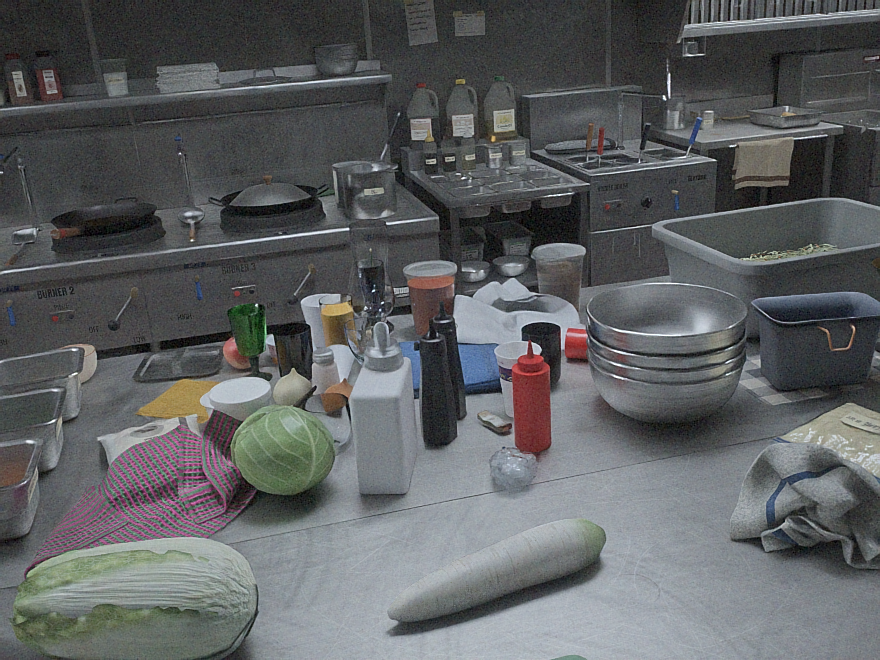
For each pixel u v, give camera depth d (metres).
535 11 4.322
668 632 1.013
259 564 1.189
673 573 1.114
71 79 3.904
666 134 4.396
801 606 1.040
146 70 3.968
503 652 1.000
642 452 1.405
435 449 1.459
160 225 3.595
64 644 0.980
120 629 0.961
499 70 4.372
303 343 1.708
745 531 1.162
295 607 1.099
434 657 1.000
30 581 1.011
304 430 1.297
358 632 1.048
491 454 1.431
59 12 3.807
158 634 0.954
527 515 1.258
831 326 1.523
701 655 0.976
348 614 1.080
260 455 1.274
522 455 1.422
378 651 1.015
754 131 4.271
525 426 1.415
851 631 0.995
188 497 1.319
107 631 0.964
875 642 0.977
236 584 0.993
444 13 4.216
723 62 4.659
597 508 1.263
